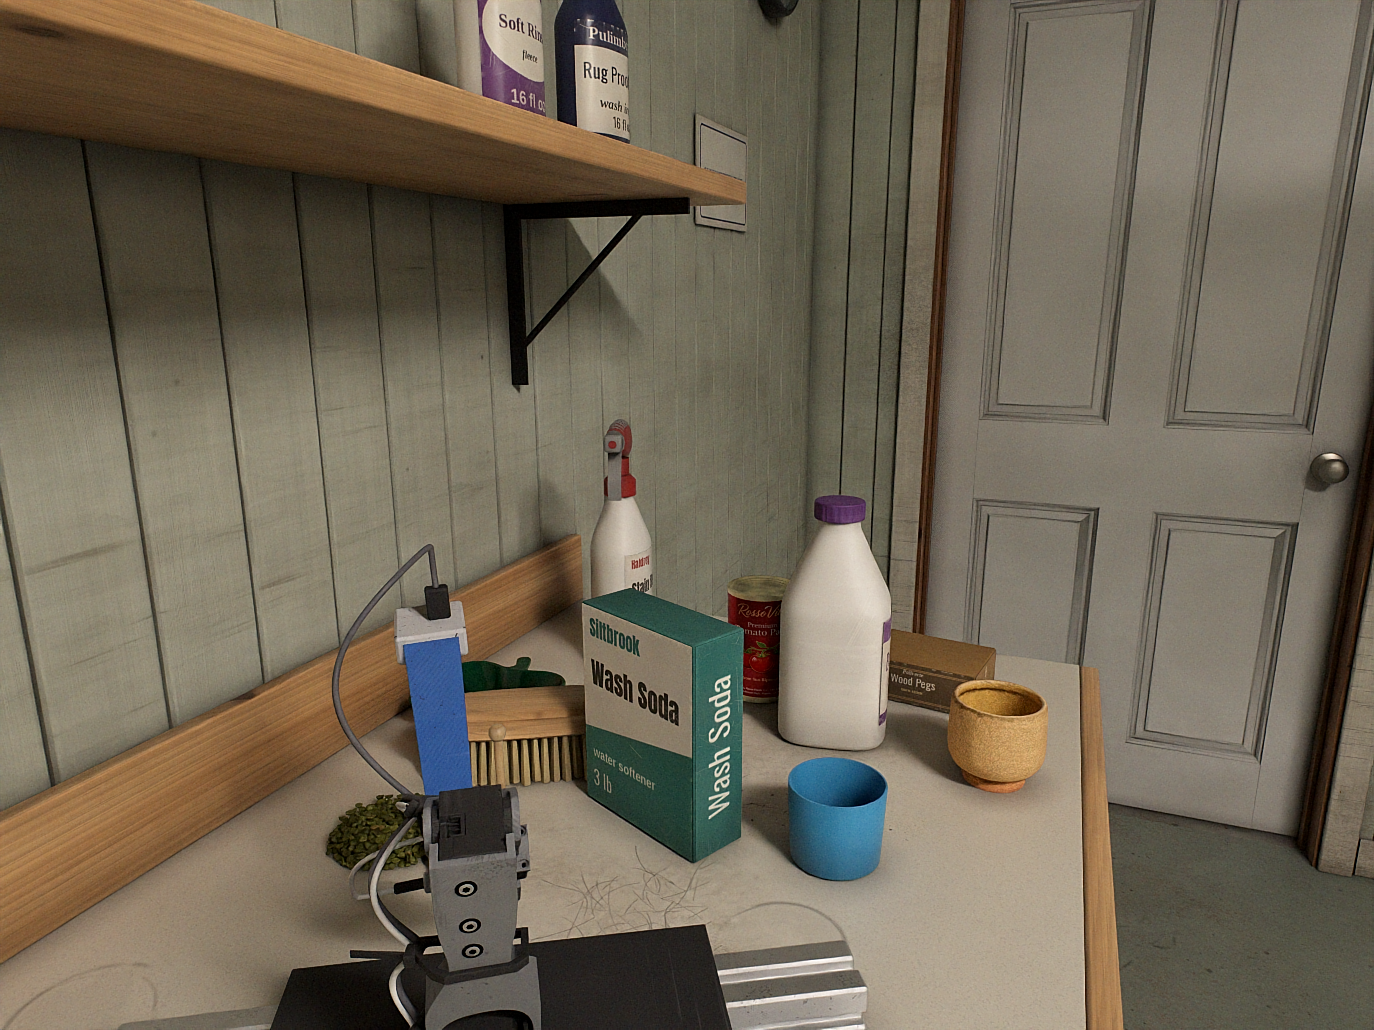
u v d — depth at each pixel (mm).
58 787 611
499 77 719
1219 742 2279
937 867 672
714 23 1564
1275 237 2004
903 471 2293
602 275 1267
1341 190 1953
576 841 704
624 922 614
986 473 2337
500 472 1077
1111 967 573
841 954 525
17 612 586
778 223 1986
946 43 2050
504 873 327
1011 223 2190
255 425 743
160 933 606
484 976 349
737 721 678
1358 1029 1692
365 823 708
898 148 2149
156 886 653
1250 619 2188
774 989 499
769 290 1968
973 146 2182
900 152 2149
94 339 616
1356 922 1974
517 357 1072
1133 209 2090
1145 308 2124
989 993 552
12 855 578
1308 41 1911
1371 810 2090
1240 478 2129
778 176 1957
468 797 348
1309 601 2133
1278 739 2222
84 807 619
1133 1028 1690
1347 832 2102
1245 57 1955
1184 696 2281
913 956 582
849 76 2154
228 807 730
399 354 896
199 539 705
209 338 698
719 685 658
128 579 654
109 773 633
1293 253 1999
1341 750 2069
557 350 1172
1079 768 810
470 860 322
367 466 868
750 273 1844
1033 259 2189
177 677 698
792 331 2166
